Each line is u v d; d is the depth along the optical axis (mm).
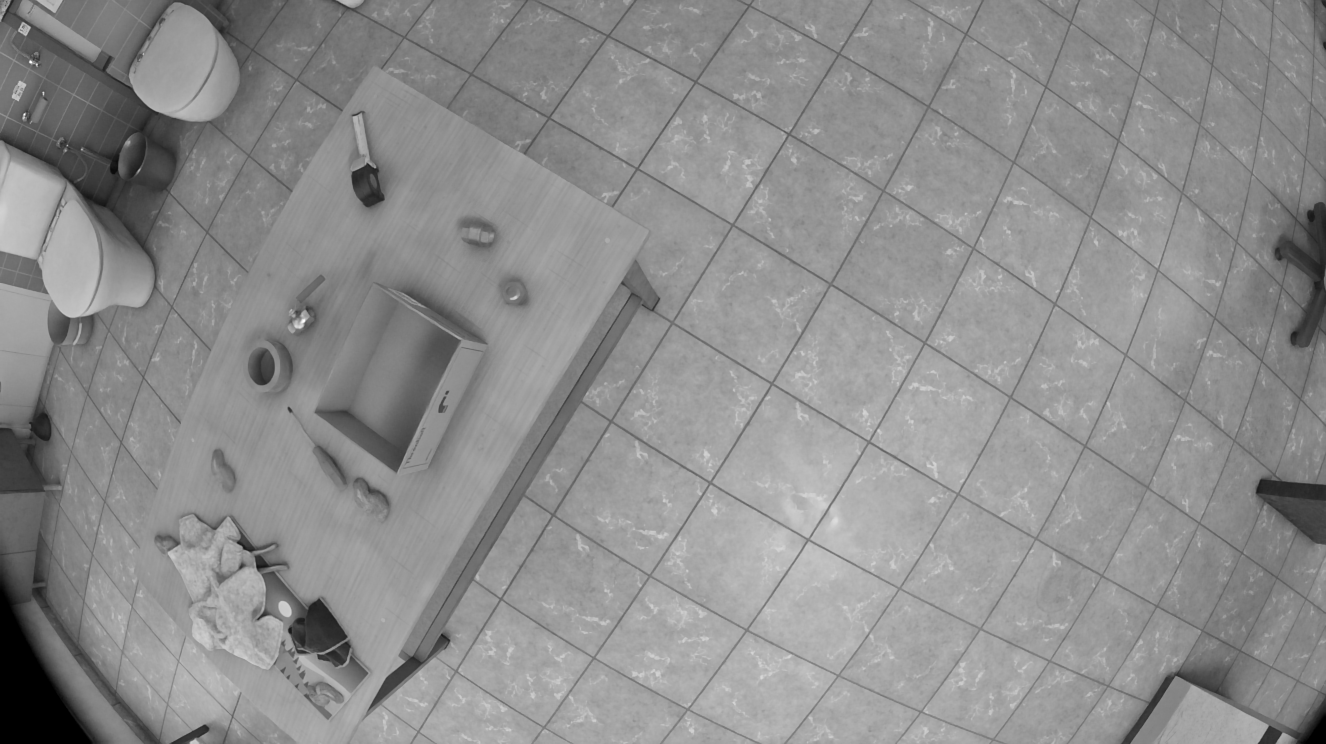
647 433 2008
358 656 1120
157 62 1775
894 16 2200
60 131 1746
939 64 2169
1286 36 2195
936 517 1945
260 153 2185
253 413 1201
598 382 2034
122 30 1711
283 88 2224
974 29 2190
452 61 2211
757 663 1887
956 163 2114
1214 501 1903
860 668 1874
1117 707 1791
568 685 1884
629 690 1880
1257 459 1916
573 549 1957
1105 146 2116
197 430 1197
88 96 1825
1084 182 2097
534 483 1990
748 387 2023
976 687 1844
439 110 1288
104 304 1789
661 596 1929
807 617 1908
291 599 1135
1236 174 2092
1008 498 1946
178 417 2036
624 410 2020
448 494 1173
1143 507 1917
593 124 2158
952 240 2076
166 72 1766
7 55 1299
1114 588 1876
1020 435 1976
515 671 1893
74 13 1436
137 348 2082
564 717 1865
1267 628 1788
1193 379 1980
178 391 2052
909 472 1970
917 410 1999
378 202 1253
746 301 2062
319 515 1168
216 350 1223
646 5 2222
